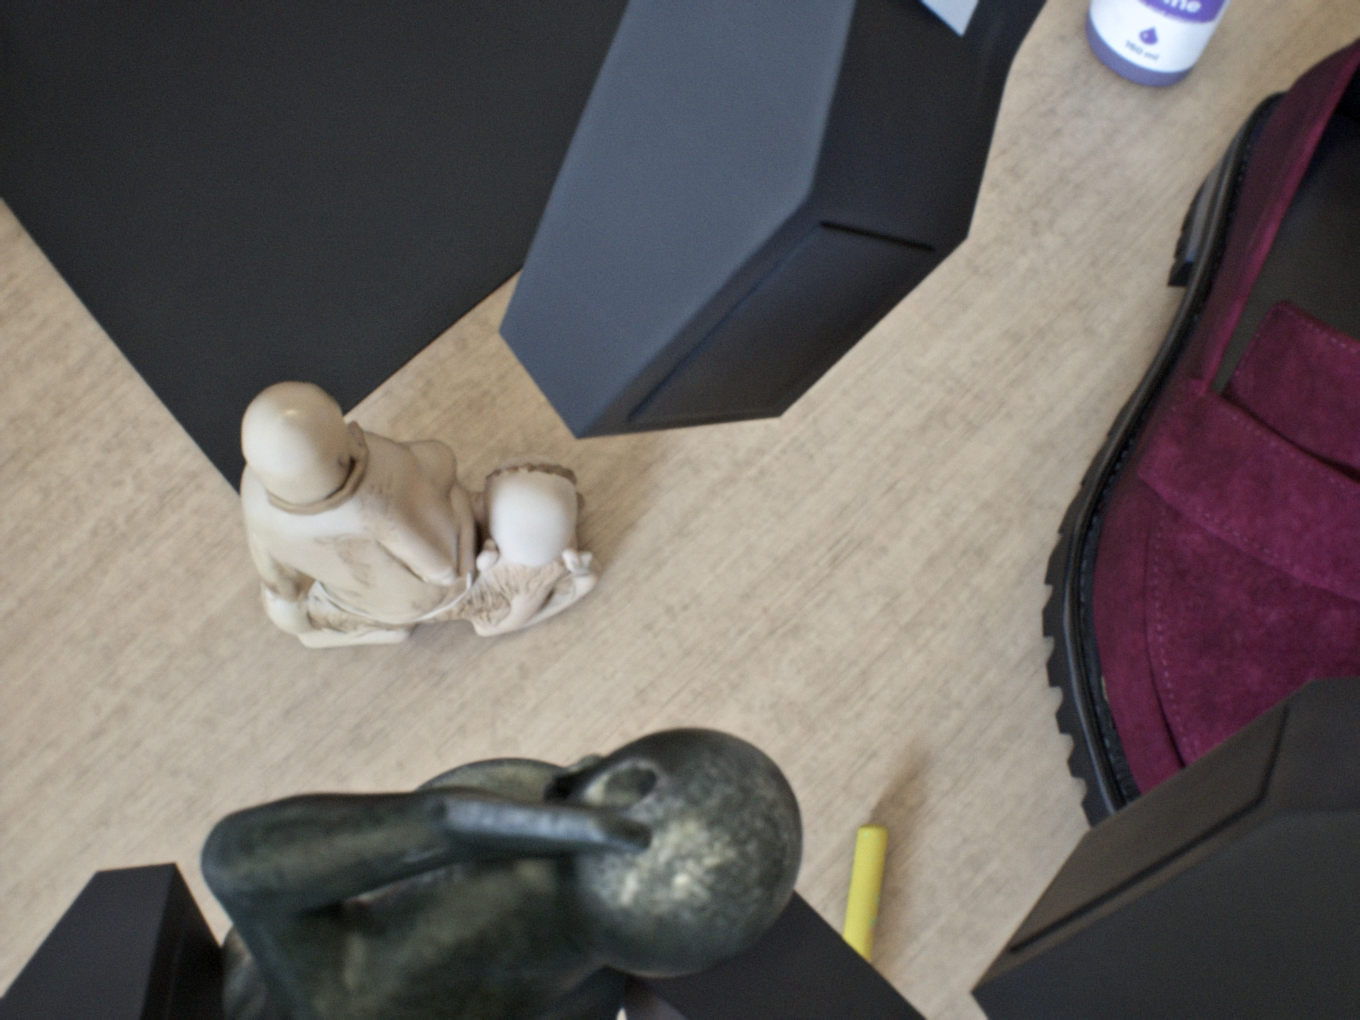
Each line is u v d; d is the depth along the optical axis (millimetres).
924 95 67
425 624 344
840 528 352
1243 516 271
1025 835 323
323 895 60
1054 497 354
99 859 322
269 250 380
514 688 338
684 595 346
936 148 71
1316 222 324
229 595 347
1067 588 322
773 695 337
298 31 410
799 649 341
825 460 358
